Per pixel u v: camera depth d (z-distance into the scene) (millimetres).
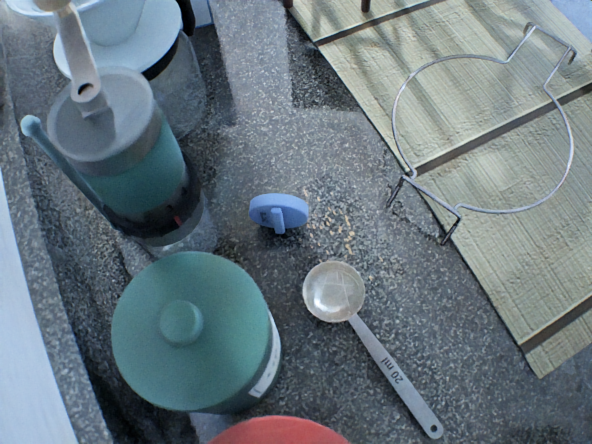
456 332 357
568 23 472
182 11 423
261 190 407
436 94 436
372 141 422
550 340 348
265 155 420
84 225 397
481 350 351
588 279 365
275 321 365
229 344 252
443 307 365
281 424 219
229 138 427
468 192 397
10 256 270
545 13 478
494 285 366
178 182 282
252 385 265
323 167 413
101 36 313
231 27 480
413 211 396
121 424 267
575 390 336
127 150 226
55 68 471
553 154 409
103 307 346
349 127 428
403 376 339
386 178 408
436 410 336
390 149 417
